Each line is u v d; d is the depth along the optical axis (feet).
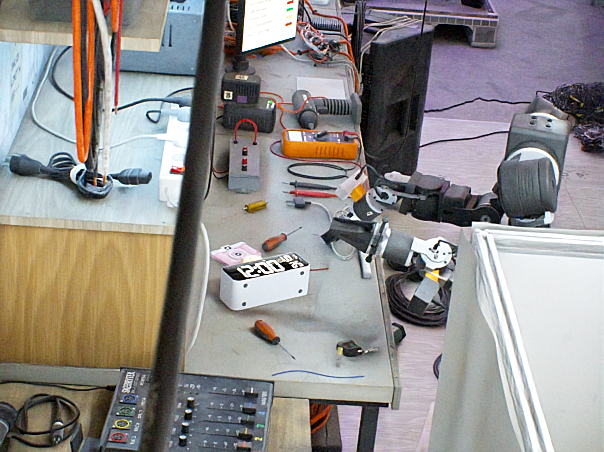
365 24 16.590
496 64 22.124
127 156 8.717
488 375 4.696
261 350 8.656
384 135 16.824
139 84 9.867
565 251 5.377
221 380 8.016
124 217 7.941
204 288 8.178
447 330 5.564
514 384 4.407
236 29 12.504
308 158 11.424
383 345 8.834
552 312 5.618
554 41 23.474
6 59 8.295
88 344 8.238
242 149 11.140
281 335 8.841
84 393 8.058
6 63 8.306
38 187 8.204
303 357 8.623
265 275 9.086
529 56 22.632
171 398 1.325
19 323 8.165
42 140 8.833
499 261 5.165
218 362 8.488
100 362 8.294
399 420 12.797
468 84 21.163
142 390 7.853
